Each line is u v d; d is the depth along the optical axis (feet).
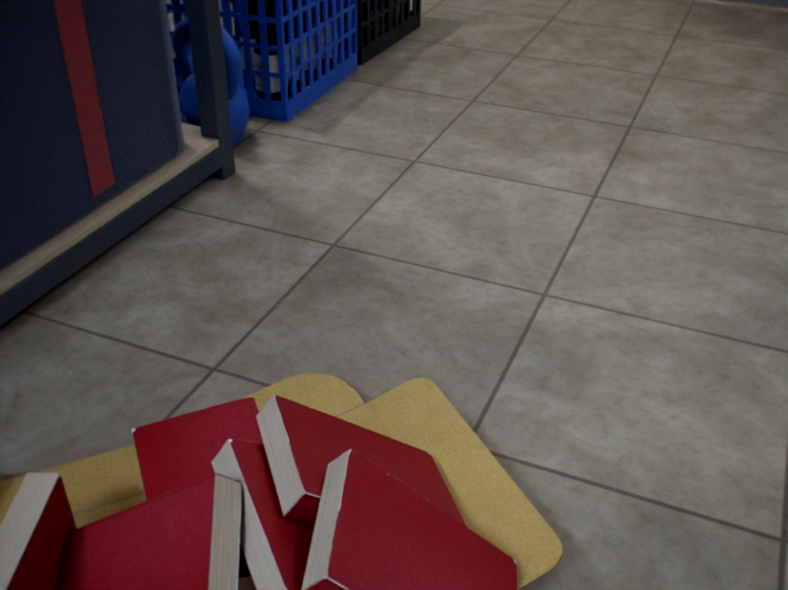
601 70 6.009
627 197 4.404
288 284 3.683
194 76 4.231
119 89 3.685
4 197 3.229
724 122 5.254
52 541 2.190
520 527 2.394
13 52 3.110
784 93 5.683
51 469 2.738
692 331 3.439
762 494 2.715
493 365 3.239
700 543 2.549
